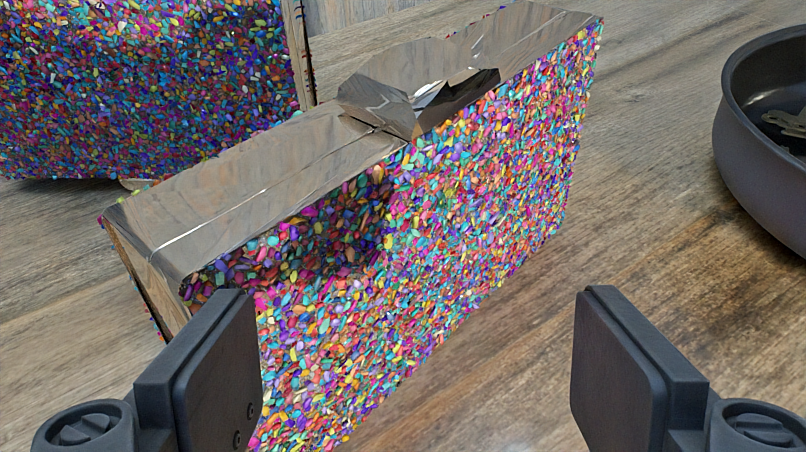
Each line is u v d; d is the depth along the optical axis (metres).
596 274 0.282
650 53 0.482
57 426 0.077
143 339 0.265
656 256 0.289
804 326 0.250
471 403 0.229
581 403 0.113
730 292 0.268
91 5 0.277
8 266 0.311
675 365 0.081
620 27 0.531
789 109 0.378
